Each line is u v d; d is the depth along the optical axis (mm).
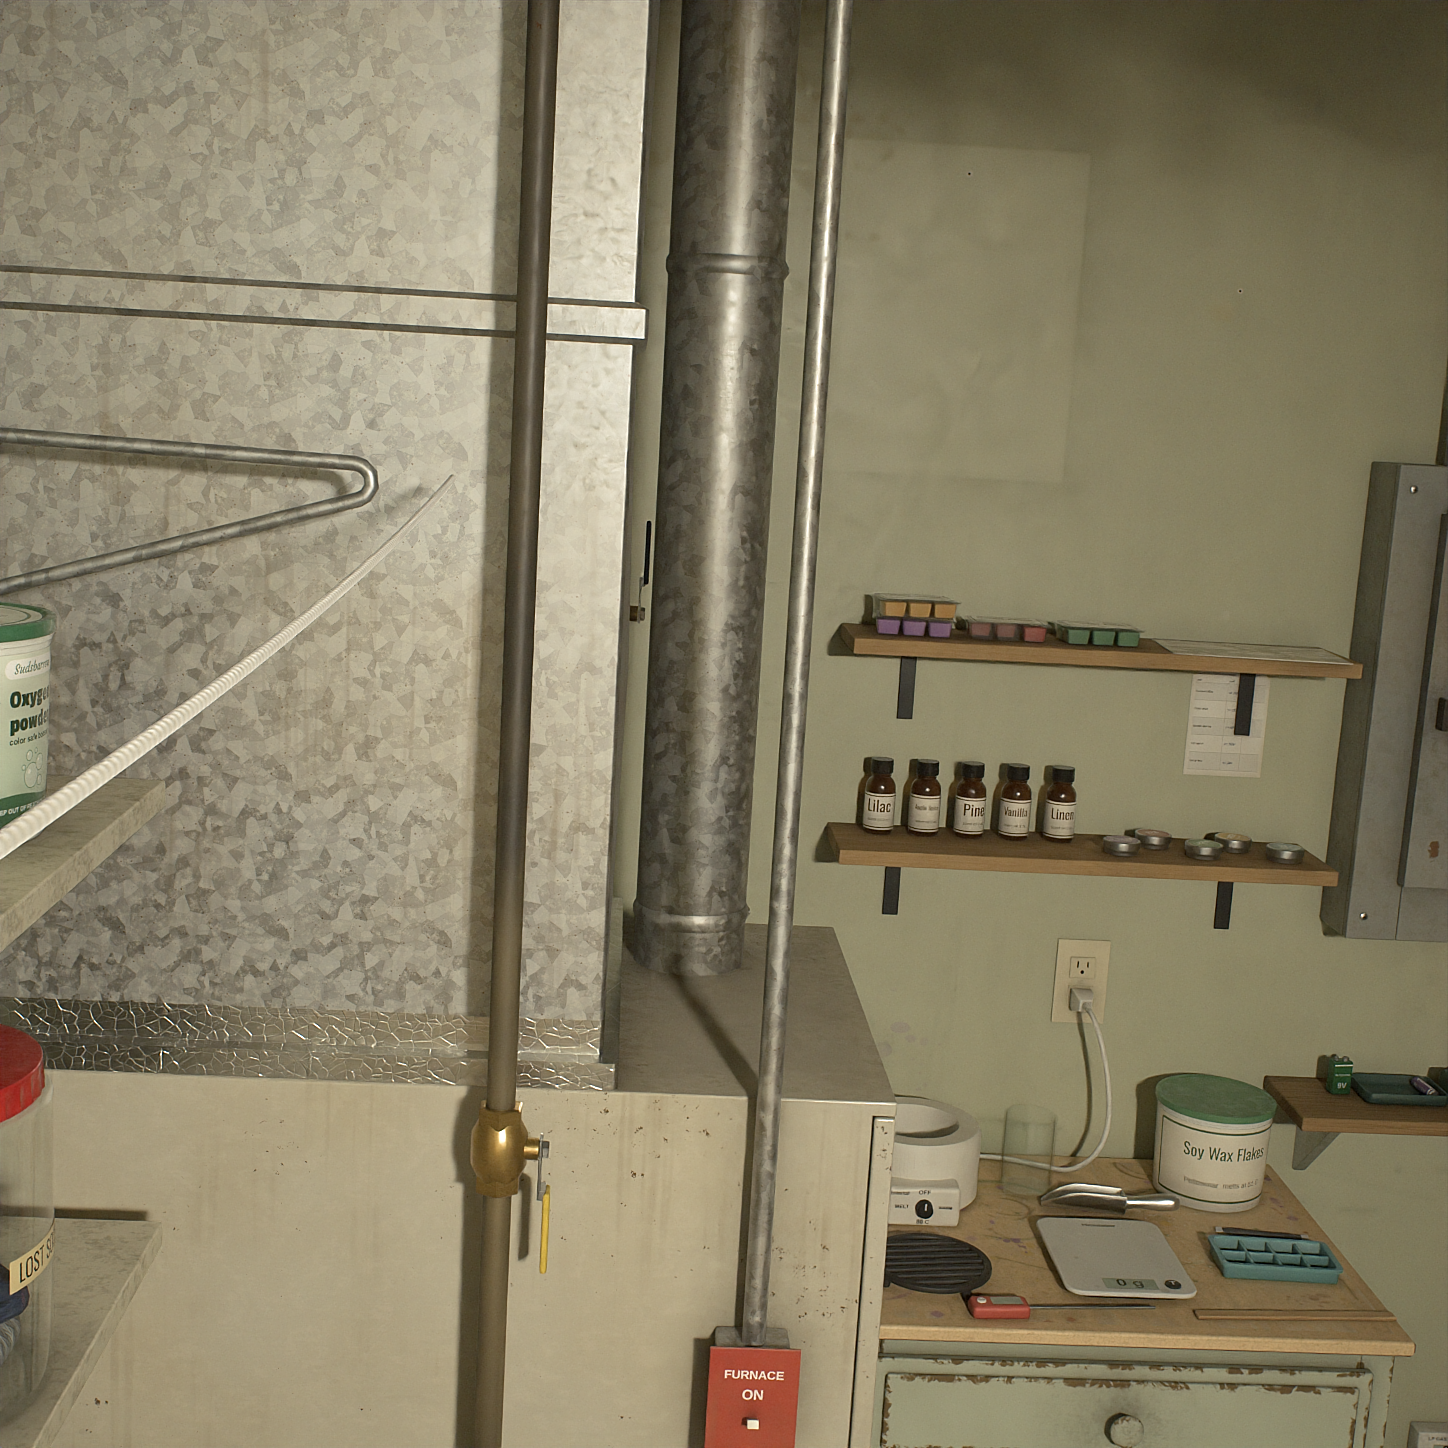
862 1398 1459
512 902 1302
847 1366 1453
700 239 1591
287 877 1384
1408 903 2383
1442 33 2292
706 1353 1447
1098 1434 2053
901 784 2428
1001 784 2433
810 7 2258
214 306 1305
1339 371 2358
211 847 1378
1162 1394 2048
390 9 1283
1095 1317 2067
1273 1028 2505
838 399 2340
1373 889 2378
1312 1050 2513
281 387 1324
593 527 1349
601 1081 1408
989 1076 2501
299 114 1292
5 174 1292
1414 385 2365
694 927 1685
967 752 2424
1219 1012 2498
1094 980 2479
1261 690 2424
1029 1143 2520
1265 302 2340
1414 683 2334
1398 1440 2617
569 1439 1454
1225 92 2294
